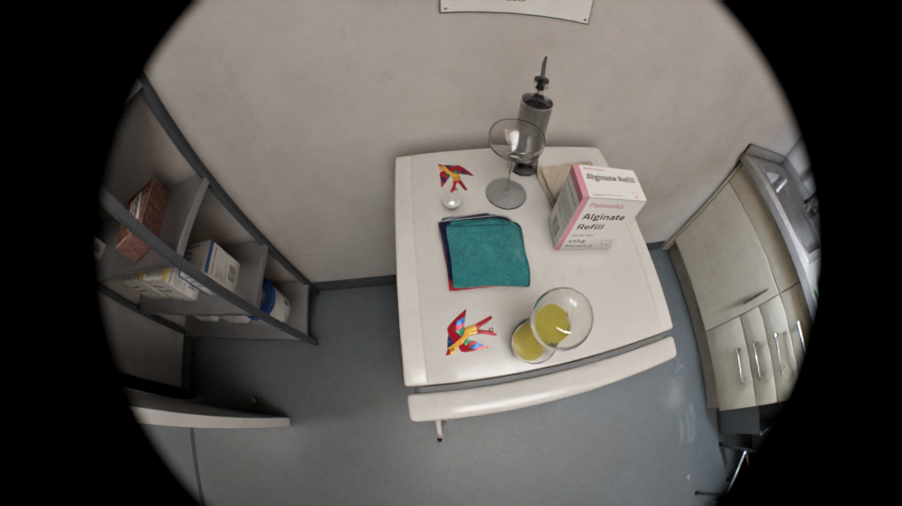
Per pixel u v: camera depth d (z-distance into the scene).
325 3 0.329
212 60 0.332
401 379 1.212
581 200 0.418
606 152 0.773
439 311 0.503
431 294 0.518
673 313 1.323
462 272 0.503
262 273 0.884
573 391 0.435
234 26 0.293
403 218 0.594
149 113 0.340
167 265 0.451
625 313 0.493
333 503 0.876
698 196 1.033
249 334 1.138
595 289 0.519
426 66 0.502
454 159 0.674
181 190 0.554
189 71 0.322
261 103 0.478
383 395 1.173
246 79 0.410
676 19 0.348
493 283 0.500
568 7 0.380
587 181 0.425
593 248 0.557
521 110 0.513
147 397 0.517
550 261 0.548
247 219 0.806
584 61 0.500
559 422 1.102
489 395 0.437
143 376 0.690
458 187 0.632
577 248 0.555
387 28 0.409
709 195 1.032
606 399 1.136
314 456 0.995
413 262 0.547
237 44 0.331
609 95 0.583
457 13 0.400
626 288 0.518
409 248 0.561
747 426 0.706
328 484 0.928
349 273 1.281
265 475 0.893
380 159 0.718
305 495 0.876
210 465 0.838
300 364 1.219
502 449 1.053
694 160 0.803
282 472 0.922
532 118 0.506
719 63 0.417
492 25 0.428
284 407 1.103
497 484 0.966
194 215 0.530
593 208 0.435
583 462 0.990
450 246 0.527
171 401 0.663
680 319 1.303
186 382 1.021
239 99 0.445
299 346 1.263
